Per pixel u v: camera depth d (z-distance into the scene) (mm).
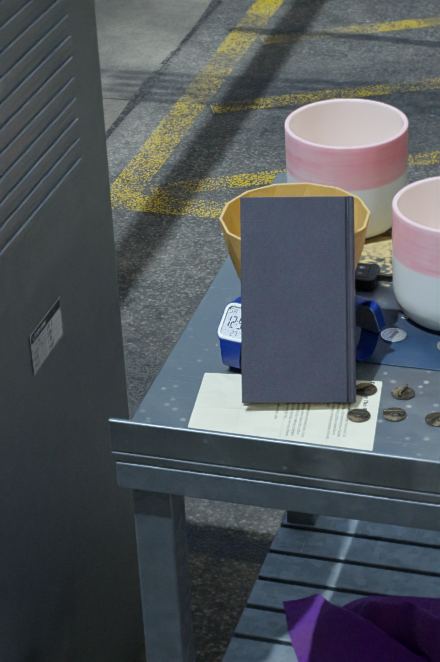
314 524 2291
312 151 1866
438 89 4254
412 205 1775
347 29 4648
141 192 3811
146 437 1563
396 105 4178
